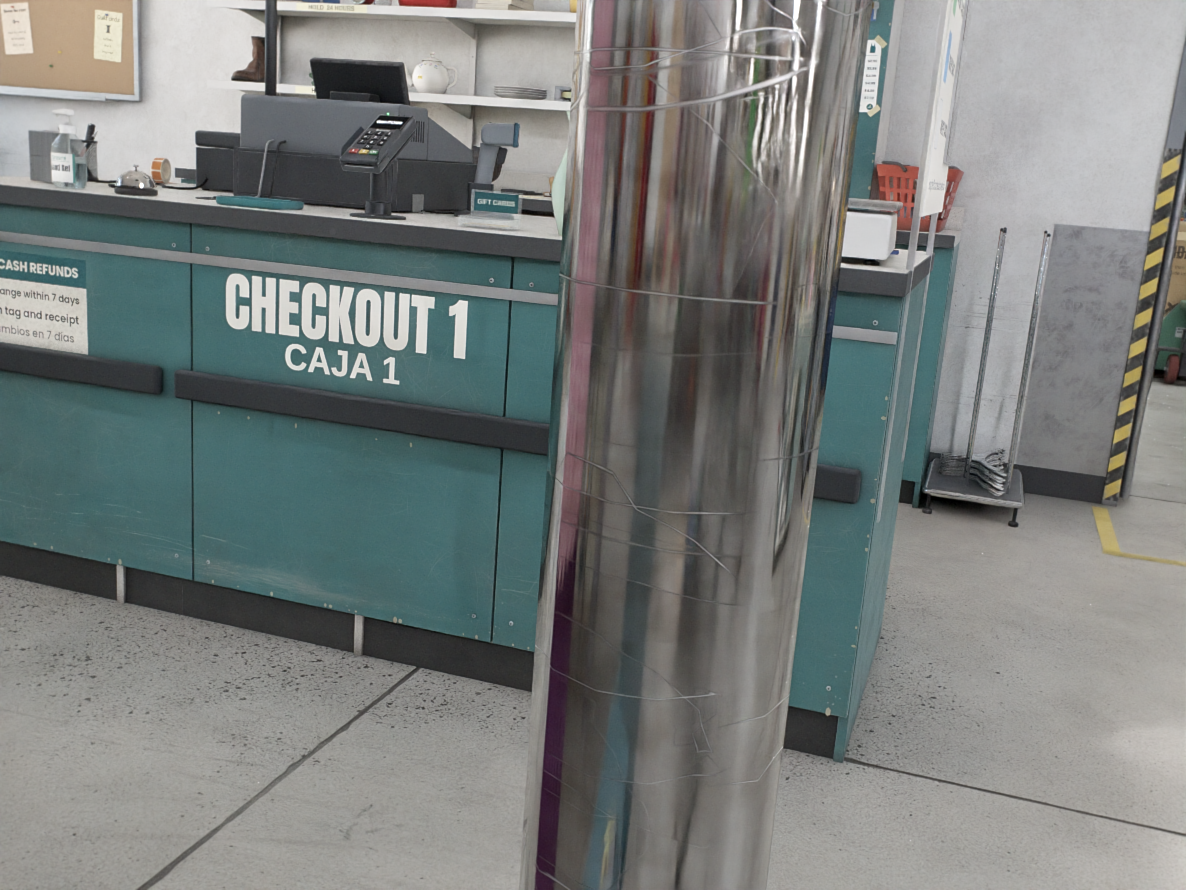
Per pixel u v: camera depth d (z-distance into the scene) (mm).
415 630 2416
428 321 2237
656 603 128
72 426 2561
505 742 2147
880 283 1933
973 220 4118
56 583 2702
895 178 3732
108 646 2420
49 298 2513
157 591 2612
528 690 2358
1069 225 4020
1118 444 4096
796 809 1996
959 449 4284
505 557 2282
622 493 127
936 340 3780
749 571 129
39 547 2658
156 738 2069
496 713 2256
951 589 3153
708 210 118
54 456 2593
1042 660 2719
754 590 130
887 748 2236
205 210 2320
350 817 1871
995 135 4043
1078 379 4106
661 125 118
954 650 2737
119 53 5077
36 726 2080
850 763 2168
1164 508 4169
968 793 2093
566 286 131
